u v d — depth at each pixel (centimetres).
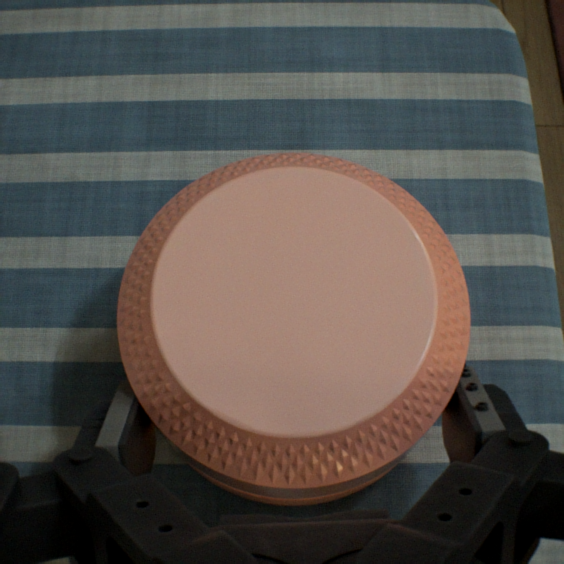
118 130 28.1
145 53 29.2
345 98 28.4
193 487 23.9
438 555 12.6
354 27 29.4
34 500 16.8
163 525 14.2
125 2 30.0
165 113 28.3
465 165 27.4
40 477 17.7
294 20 29.6
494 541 15.2
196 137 27.9
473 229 26.6
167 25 29.6
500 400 20.1
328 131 27.9
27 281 26.2
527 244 26.4
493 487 14.7
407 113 28.1
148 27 29.6
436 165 27.4
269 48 29.1
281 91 28.5
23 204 27.1
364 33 29.3
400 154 27.6
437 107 28.2
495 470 16.2
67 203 27.1
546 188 124.1
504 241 26.4
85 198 27.2
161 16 29.7
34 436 24.4
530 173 27.4
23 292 26.1
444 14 29.6
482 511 14.1
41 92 28.7
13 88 28.8
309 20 29.6
